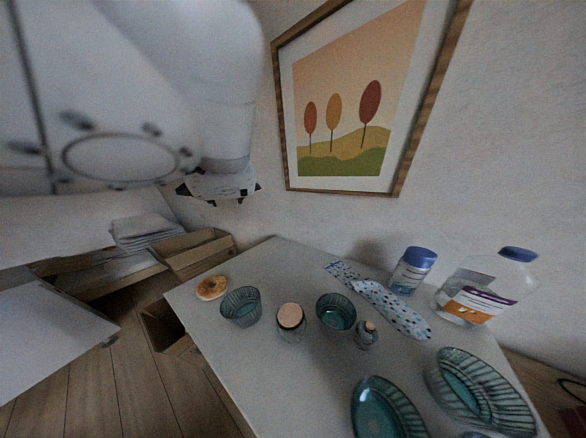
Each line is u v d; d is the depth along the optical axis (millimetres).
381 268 505
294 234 686
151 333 629
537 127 217
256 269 496
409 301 365
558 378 331
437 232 357
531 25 185
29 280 618
